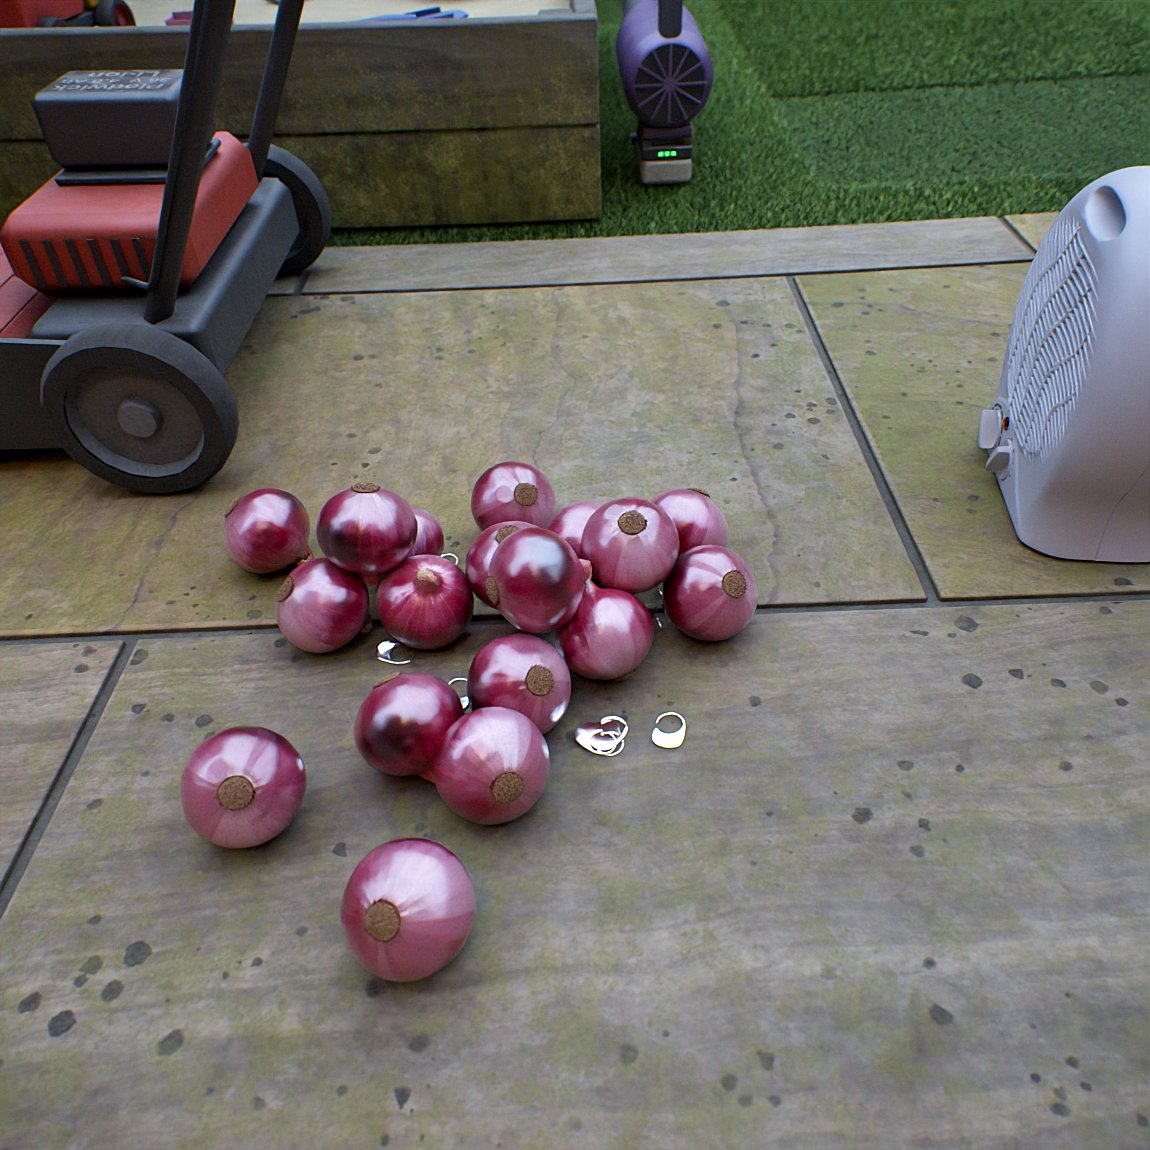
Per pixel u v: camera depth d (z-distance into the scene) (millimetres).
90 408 817
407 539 664
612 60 2011
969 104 1713
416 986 511
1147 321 624
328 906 549
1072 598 729
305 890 557
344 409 970
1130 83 1744
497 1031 492
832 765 611
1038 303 760
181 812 602
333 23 1192
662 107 1350
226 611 743
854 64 1918
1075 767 606
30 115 1240
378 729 573
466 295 1167
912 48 1998
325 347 1074
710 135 1624
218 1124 466
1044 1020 490
